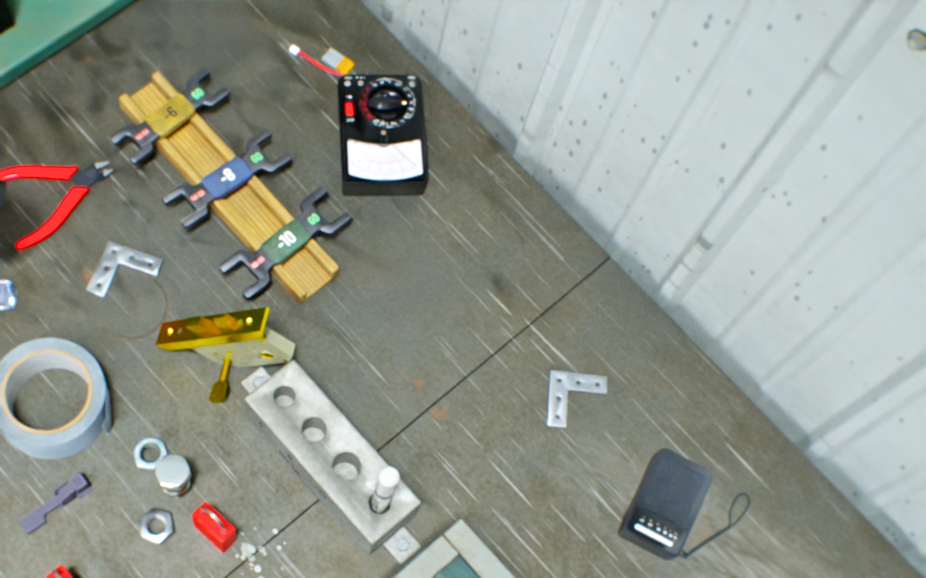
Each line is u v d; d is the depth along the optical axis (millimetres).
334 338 1329
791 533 1305
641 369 1349
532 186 1407
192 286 1334
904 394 1169
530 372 1337
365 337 1333
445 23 1423
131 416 1283
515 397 1326
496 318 1353
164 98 1393
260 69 1423
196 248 1348
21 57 1373
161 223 1353
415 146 1376
